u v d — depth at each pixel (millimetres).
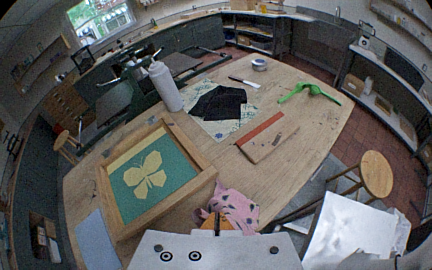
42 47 1050
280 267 64
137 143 618
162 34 2087
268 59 875
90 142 720
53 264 600
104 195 459
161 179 500
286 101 626
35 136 1419
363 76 1540
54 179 1552
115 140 665
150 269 63
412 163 810
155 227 407
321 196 398
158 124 650
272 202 402
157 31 2017
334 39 1279
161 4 2146
